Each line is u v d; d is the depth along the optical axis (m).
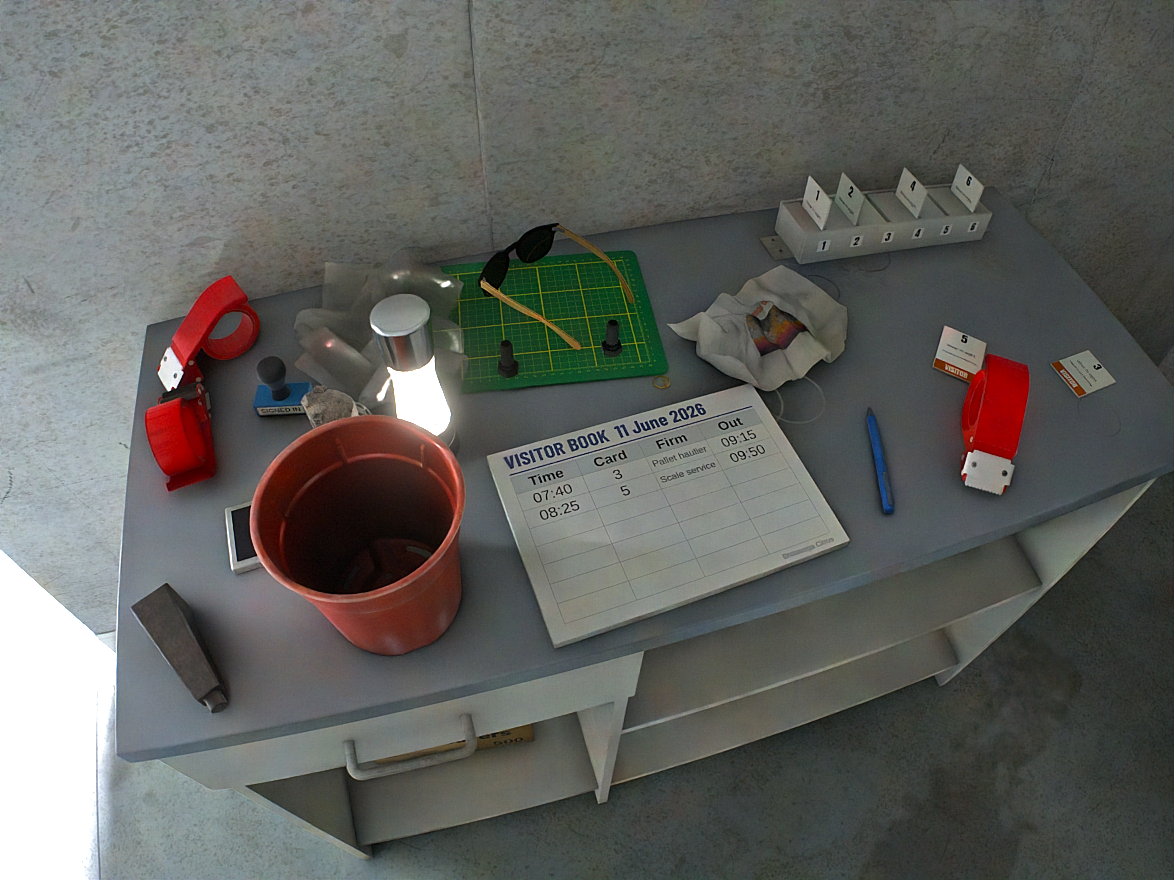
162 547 0.702
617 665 0.726
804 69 0.888
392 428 0.601
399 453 0.623
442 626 0.643
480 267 0.951
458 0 0.715
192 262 0.864
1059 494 0.751
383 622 0.568
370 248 0.933
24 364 0.886
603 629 0.654
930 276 0.966
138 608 0.605
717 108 0.907
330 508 0.640
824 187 1.057
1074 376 0.857
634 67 0.833
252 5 0.652
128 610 0.659
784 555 0.696
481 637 0.656
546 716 0.796
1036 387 0.847
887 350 0.877
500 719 0.763
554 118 0.861
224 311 0.796
